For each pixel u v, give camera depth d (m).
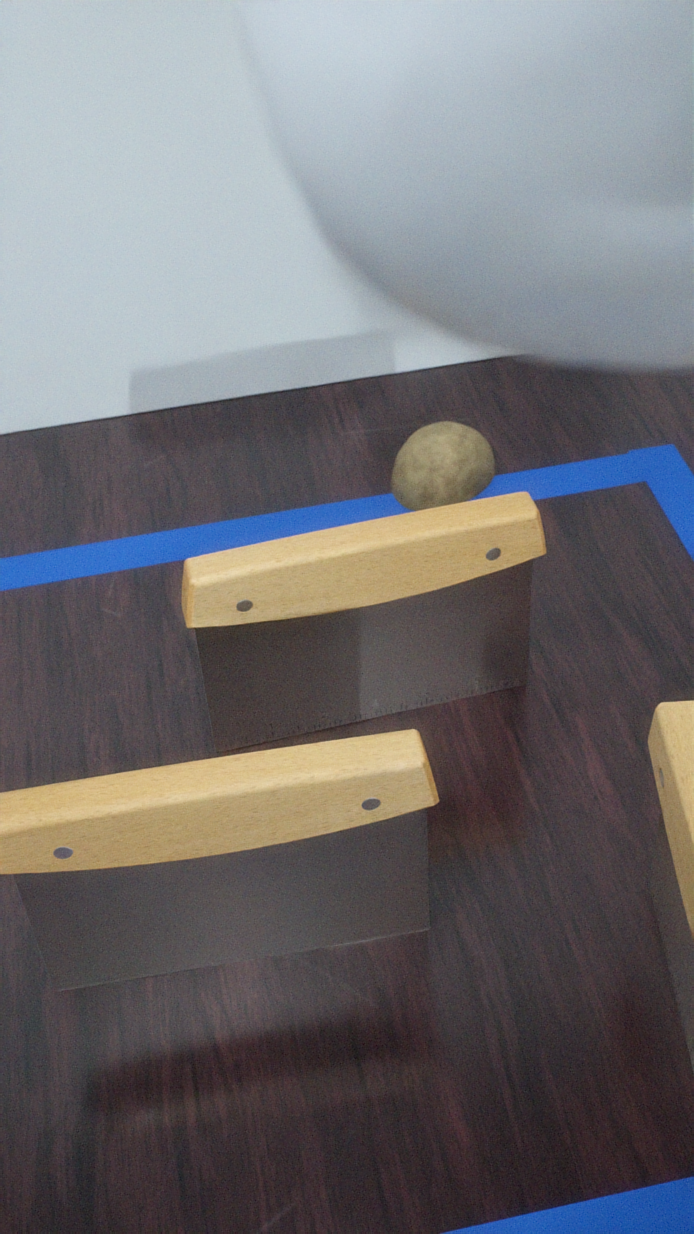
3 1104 0.506
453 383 0.859
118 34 0.702
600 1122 0.487
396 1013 0.525
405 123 0.089
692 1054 0.498
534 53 0.078
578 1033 0.514
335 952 0.547
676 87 0.076
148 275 0.794
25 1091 0.509
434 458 0.754
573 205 0.087
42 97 0.716
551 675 0.658
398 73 0.086
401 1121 0.492
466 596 0.606
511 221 0.091
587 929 0.548
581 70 0.078
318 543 0.563
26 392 0.829
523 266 0.095
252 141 0.753
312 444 0.817
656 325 0.100
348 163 0.096
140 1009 0.533
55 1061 0.518
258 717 0.624
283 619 0.576
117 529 0.765
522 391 0.847
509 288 0.099
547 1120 0.489
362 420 0.833
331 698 0.627
